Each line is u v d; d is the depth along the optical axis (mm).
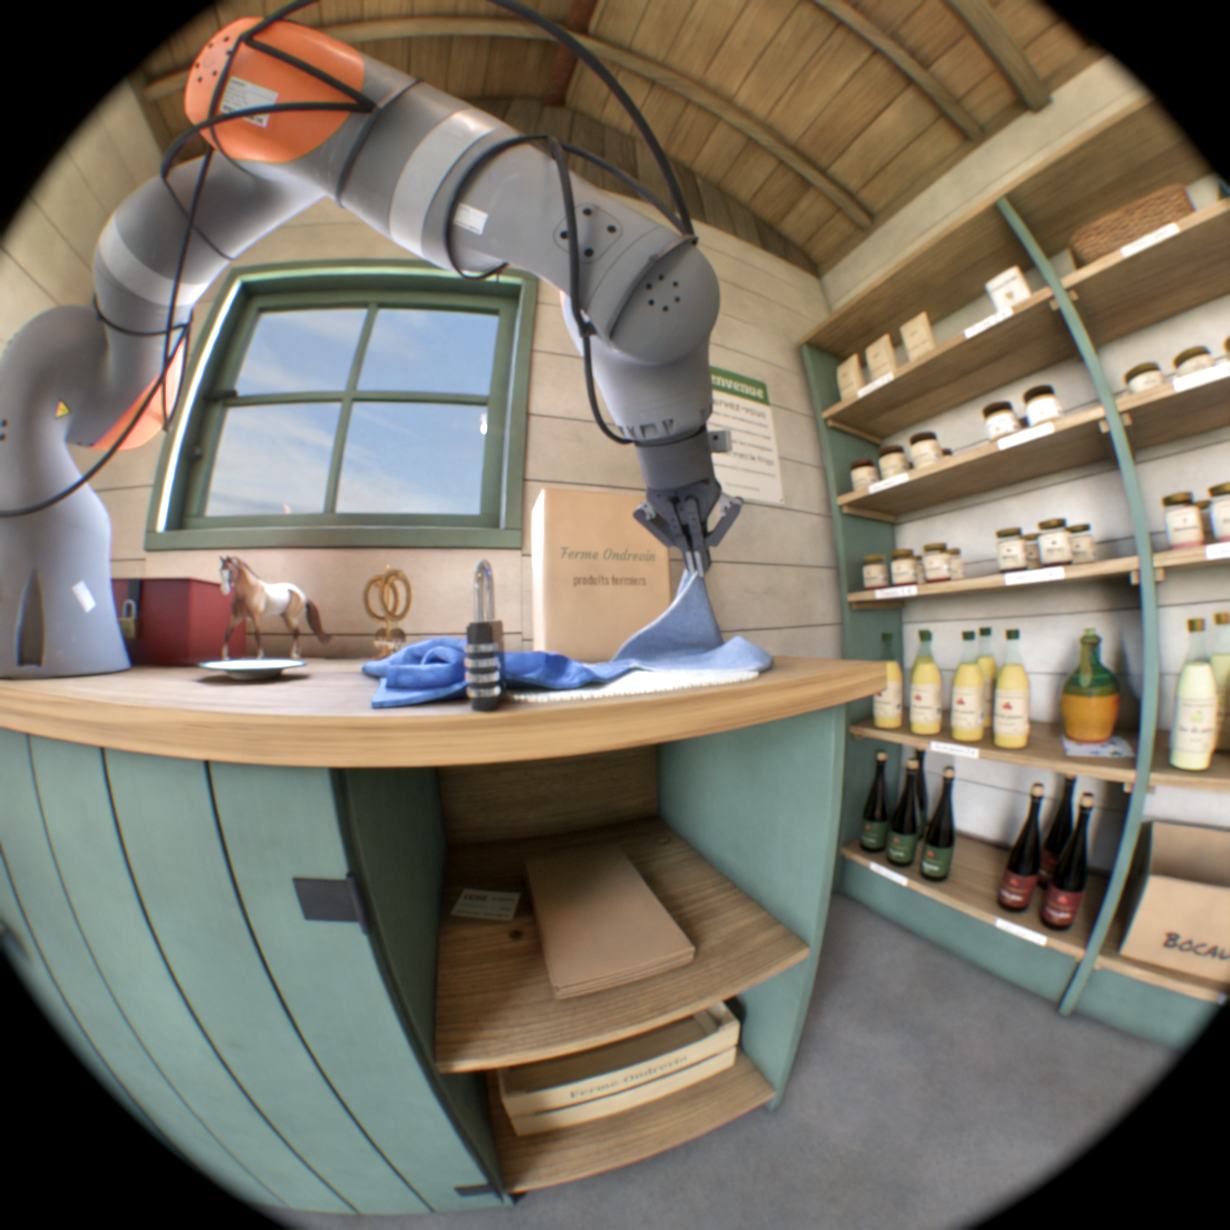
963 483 836
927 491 924
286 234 599
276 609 452
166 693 182
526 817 734
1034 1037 256
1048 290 417
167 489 502
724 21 513
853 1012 523
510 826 719
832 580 1131
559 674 329
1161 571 326
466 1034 248
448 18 434
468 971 345
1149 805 381
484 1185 147
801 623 1064
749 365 1102
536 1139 262
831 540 1148
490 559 776
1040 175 315
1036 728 670
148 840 135
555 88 874
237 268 540
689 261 215
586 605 571
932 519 1064
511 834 717
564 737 247
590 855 624
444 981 320
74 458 371
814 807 412
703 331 251
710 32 567
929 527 1077
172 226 121
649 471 372
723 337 1077
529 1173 199
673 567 927
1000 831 754
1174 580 395
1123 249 236
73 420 158
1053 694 683
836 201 1017
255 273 564
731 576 986
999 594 855
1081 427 448
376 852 254
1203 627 259
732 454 1028
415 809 432
